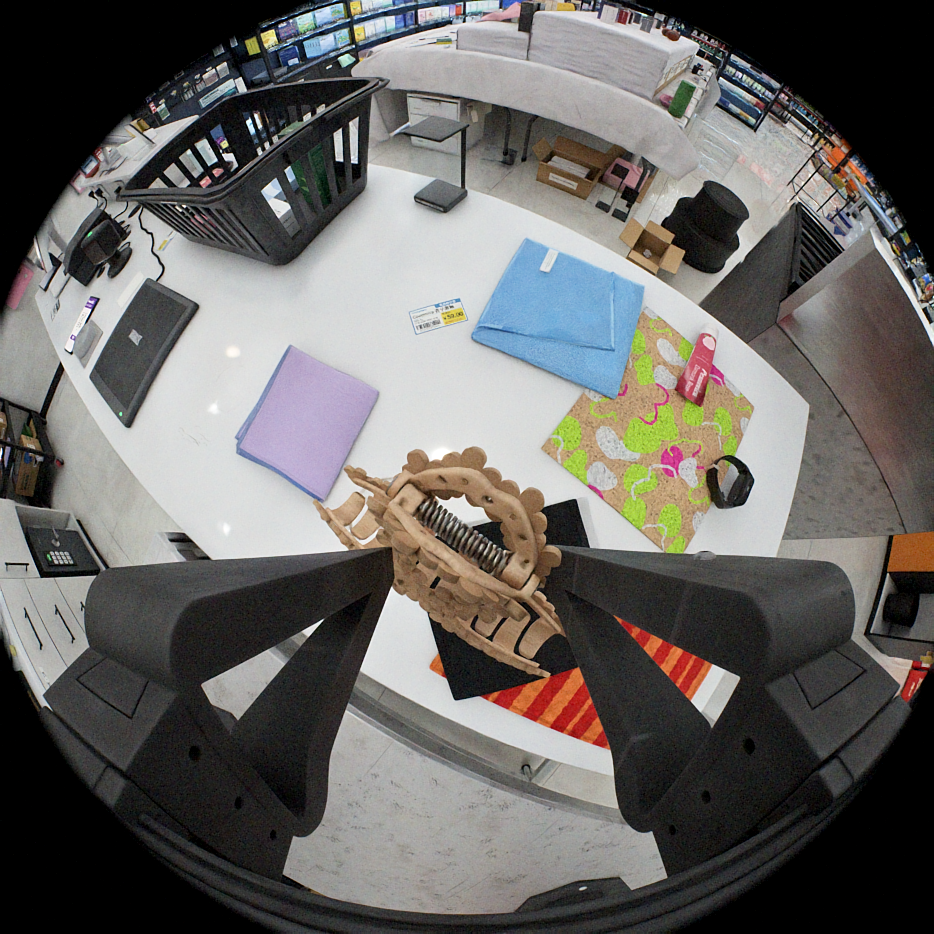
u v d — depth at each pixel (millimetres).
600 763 374
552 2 482
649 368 448
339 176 489
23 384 954
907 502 411
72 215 704
